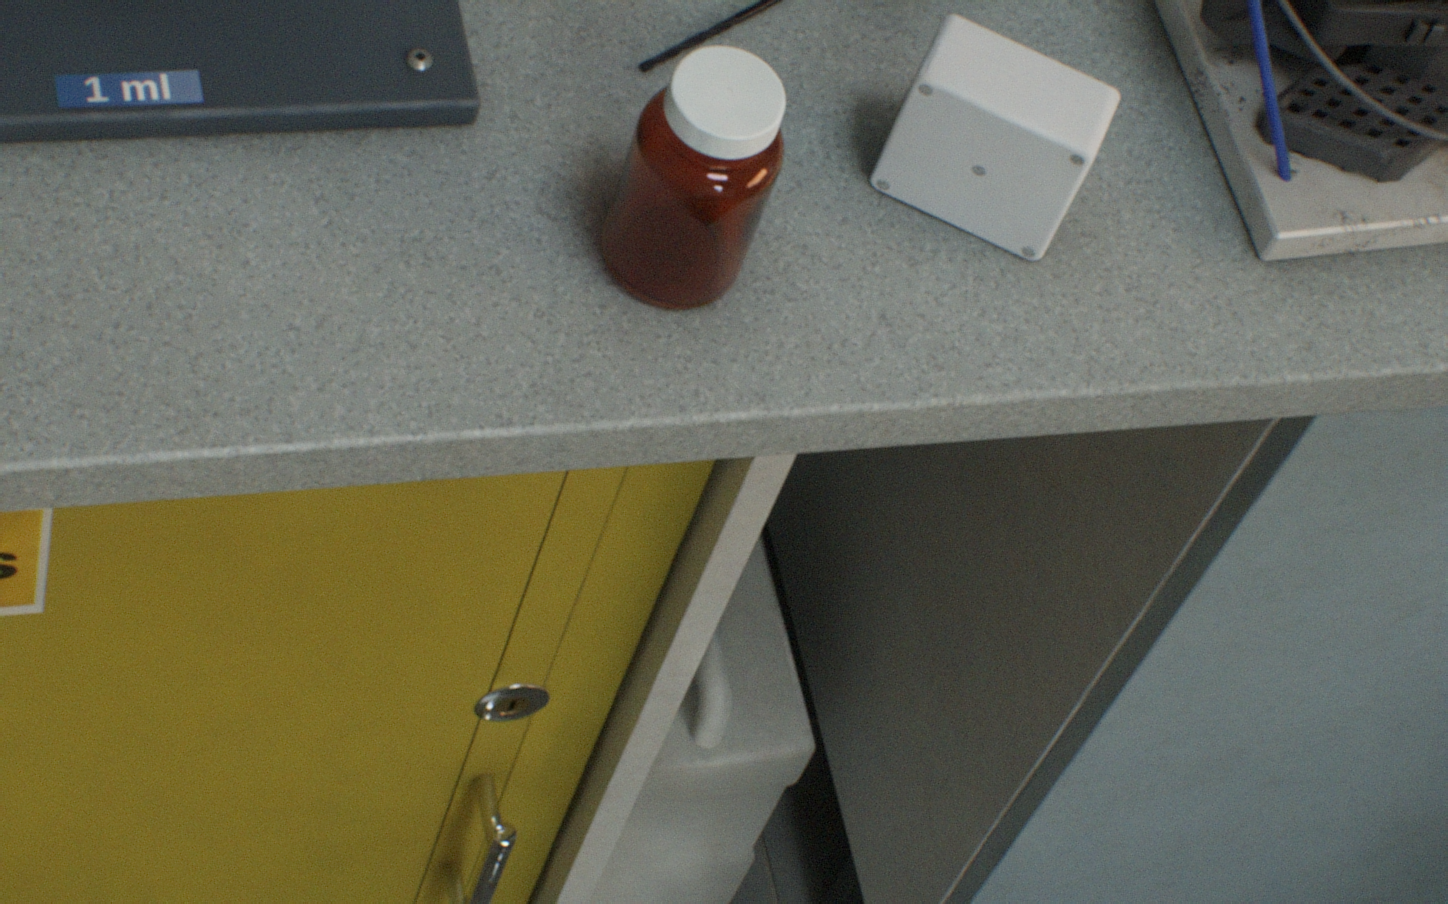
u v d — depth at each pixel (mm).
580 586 1378
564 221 1148
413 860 1596
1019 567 1666
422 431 1088
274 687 1398
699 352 1131
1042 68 1145
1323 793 1741
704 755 1819
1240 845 1784
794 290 1155
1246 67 1237
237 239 1112
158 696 1382
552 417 1103
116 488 1071
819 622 1976
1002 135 1138
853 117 1203
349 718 1441
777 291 1153
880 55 1222
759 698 1845
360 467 1094
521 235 1140
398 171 1143
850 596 1919
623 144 1172
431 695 1439
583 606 1395
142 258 1099
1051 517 1621
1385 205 1216
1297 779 1714
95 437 1059
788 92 1203
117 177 1114
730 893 1998
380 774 1500
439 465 1104
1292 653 1564
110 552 1265
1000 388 1153
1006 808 1709
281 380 1086
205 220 1113
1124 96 1239
